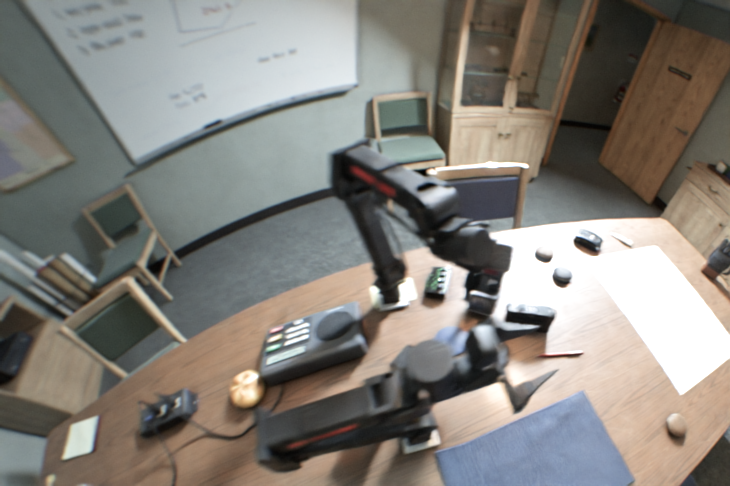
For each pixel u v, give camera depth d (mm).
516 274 929
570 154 3324
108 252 662
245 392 492
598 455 687
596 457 683
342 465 529
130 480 258
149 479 294
